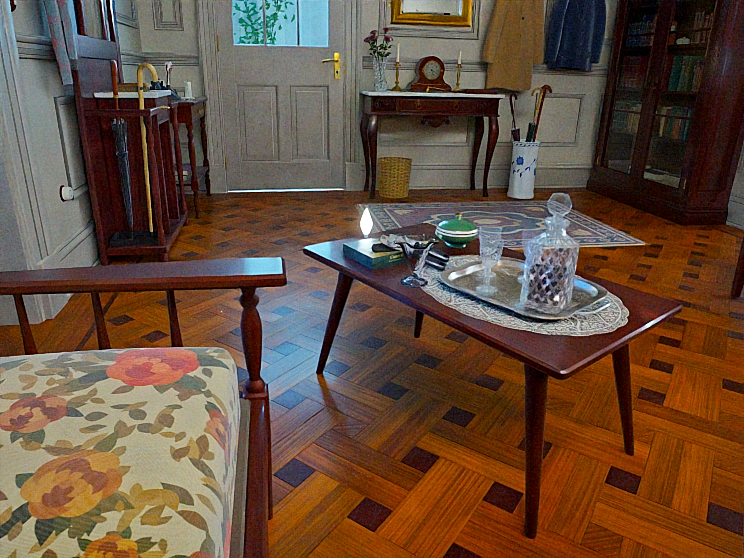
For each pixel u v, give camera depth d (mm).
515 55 4219
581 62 4333
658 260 2937
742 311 2294
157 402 753
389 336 2013
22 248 1932
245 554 697
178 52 3941
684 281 2632
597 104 4679
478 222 3592
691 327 2133
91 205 2700
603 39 4303
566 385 1711
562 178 4857
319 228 3397
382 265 1437
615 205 4225
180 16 3846
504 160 4715
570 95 4590
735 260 2970
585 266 2814
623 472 1328
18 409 707
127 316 2125
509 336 1071
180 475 623
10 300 1992
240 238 3159
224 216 3635
